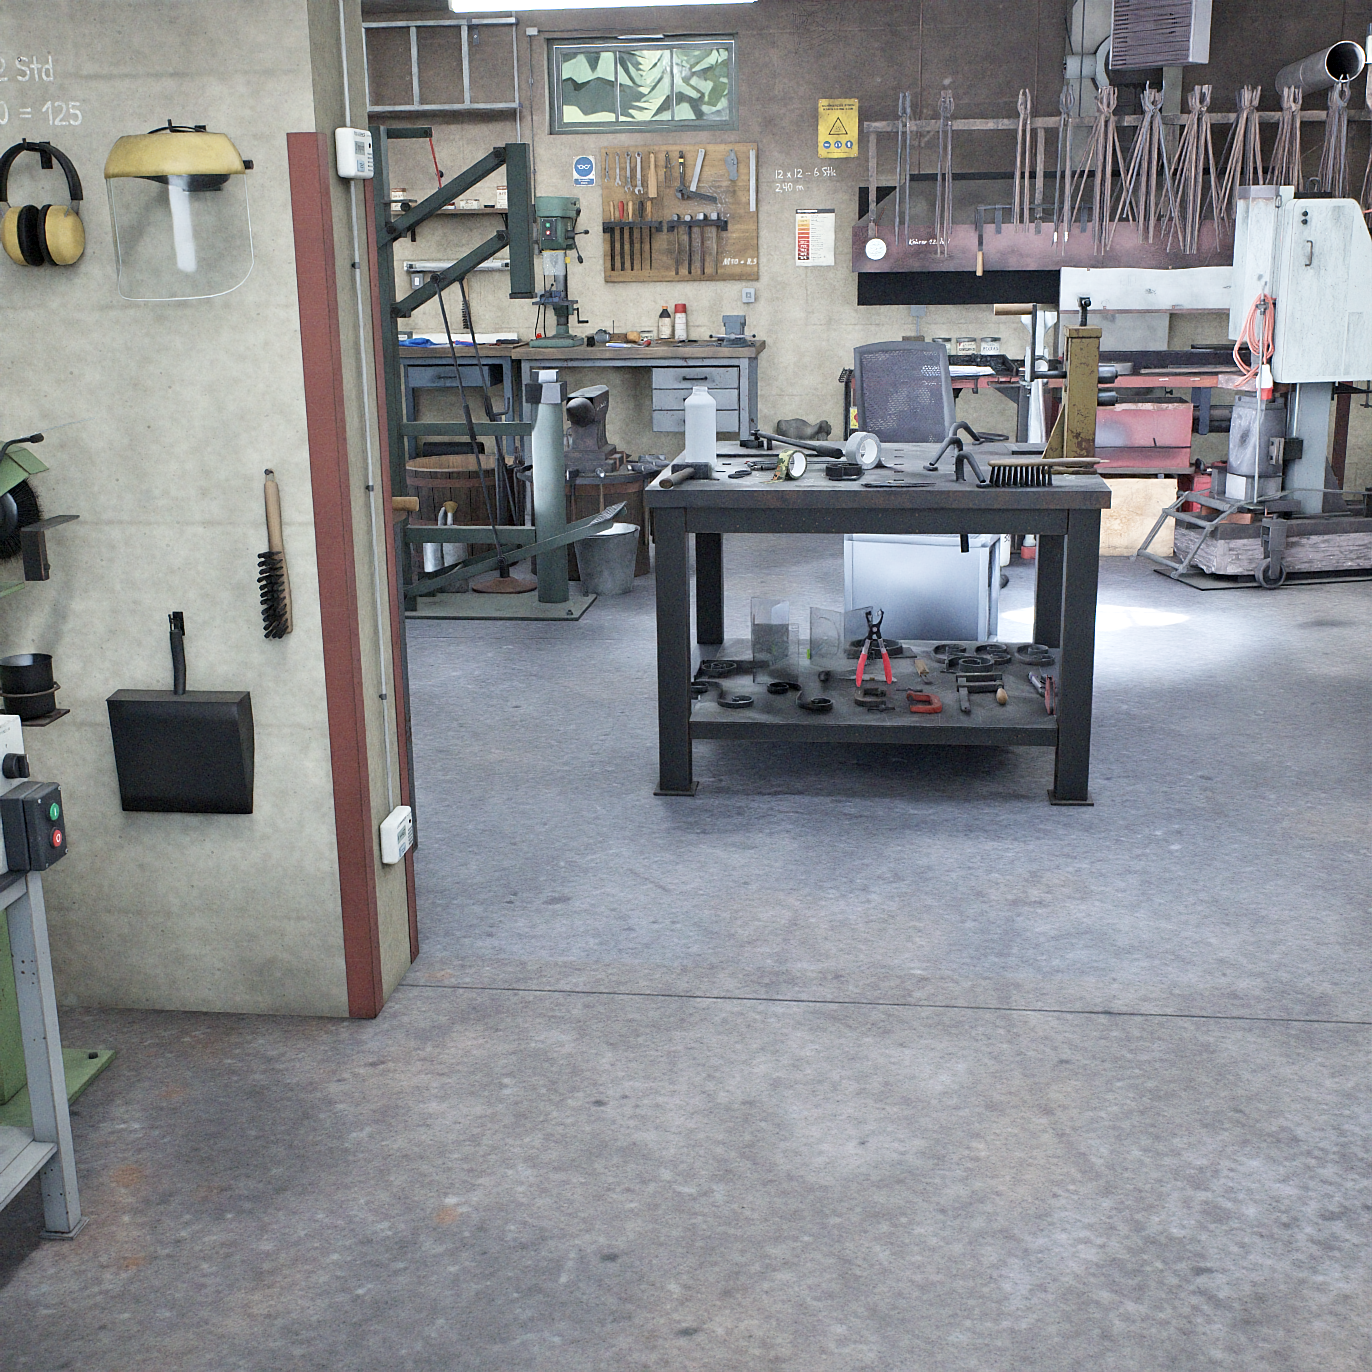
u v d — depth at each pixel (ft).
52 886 10.825
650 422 31.653
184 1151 9.238
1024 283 29.086
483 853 13.641
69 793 10.642
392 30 30.428
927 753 16.064
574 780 15.436
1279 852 13.381
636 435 31.748
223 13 9.311
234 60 9.368
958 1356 7.453
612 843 13.818
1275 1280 7.953
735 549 26.620
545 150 30.632
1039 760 15.797
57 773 10.616
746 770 15.643
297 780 10.426
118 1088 9.940
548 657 19.970
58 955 10.948
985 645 17.116
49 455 10.088
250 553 10.089
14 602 10.357
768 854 13.517
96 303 9.816
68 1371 7.449
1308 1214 8.479
